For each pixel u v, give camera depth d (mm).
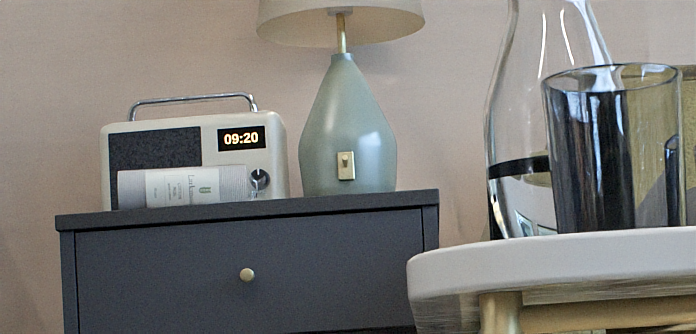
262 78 2269
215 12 2270
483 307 660
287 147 2266
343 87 2088
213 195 1964
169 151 2094
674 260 630
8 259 2239
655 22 2299
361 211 1917
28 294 2239
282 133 2119
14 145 2247
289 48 2272
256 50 2270
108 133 2097
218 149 2096
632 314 662
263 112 2106
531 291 668
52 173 2248
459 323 905
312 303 1893
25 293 2239
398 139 2274
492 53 2286
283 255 1894
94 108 2255
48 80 2254
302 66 2272
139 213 1882
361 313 1895
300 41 2222
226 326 1887
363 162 2060
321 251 1896
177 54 2264
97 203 2249
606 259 629
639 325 666
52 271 2242
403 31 2210
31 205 2245
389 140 2092
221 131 2097
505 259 634
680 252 630
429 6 2285
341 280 1896
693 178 1996
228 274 1889
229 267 1890
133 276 1884
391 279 1898
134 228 1887
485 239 1707
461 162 2277
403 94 2277
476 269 639
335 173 2056
